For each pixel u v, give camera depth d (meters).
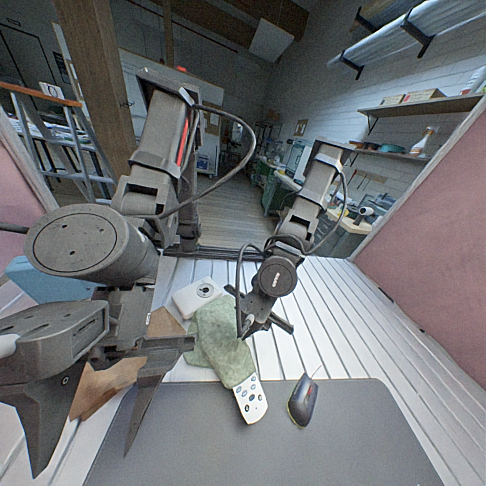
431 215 0.554
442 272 0.517
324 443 0.270
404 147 1.416
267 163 3.418
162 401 0.263
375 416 0.318
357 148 1.628
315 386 0.318
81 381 0.245
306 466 0.245
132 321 0.157
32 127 1.685
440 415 0.351
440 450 0.302
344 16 2.239
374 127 1.699
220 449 0.238
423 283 0.561
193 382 0.292
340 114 2.184
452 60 1.159
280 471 0.236
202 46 4.841
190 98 0.250
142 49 4.661
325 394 0.328
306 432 0.276
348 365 0.390
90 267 0.108
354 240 1.315
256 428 0.265
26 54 4.345
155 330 0.330
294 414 0.281
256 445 0.250
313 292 0.570
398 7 1.447
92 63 1.297
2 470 0.191
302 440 0.267
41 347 0.080
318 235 1.518
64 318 0.096
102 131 1.568
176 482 0.208
